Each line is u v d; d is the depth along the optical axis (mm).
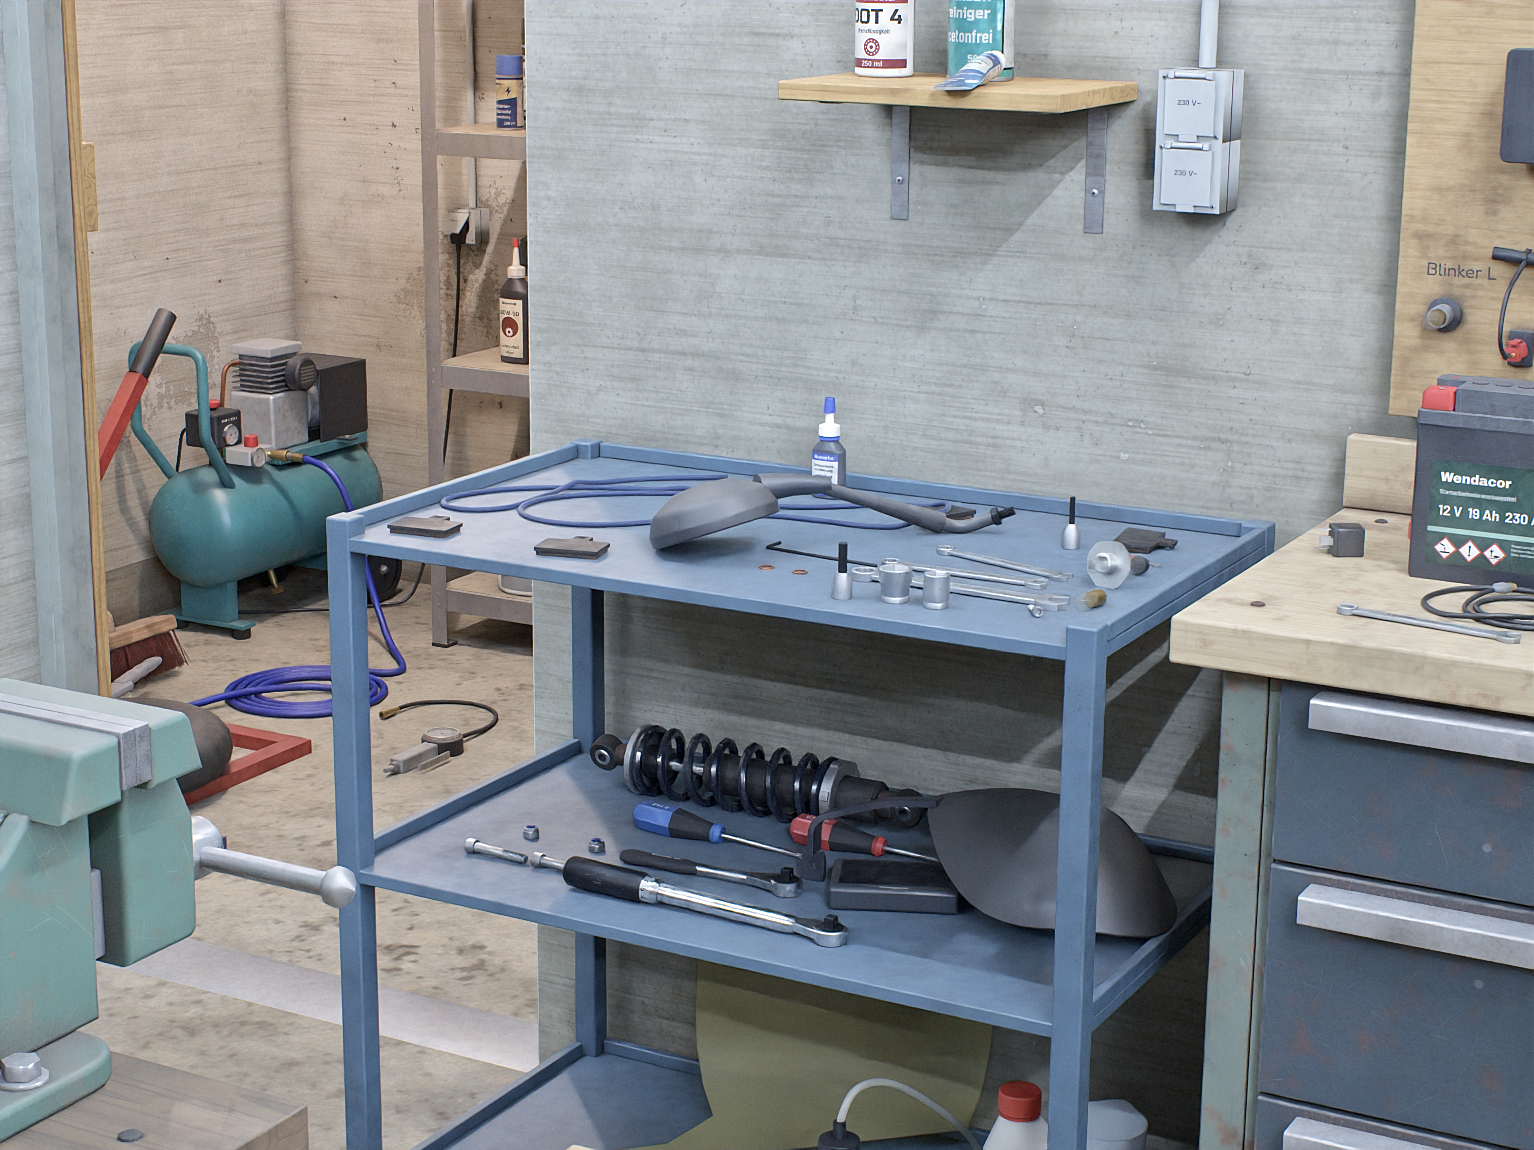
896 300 2812
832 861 2723
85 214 3657
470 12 5402
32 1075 1283
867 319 2833
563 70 2950
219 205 5542
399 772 4549
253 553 5310
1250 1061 2301
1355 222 2558
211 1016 3568
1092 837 2289
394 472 5761
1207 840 2769
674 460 2934
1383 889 2190
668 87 2890
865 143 2791
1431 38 2444
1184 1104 2847
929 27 2728
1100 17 2638
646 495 2792
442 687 5040
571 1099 3034
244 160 5592
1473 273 2470
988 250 2749
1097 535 2639
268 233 5689
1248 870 2264
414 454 5725
